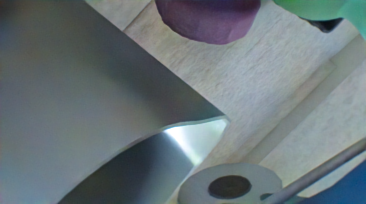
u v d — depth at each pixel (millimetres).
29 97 246
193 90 287
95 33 274
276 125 723
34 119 242
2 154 241
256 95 638
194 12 369
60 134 240
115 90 253
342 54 713
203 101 283
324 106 709
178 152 304
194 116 269
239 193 186
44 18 265
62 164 235
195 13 369
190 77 519
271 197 126
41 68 251
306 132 711
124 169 317
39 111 243
